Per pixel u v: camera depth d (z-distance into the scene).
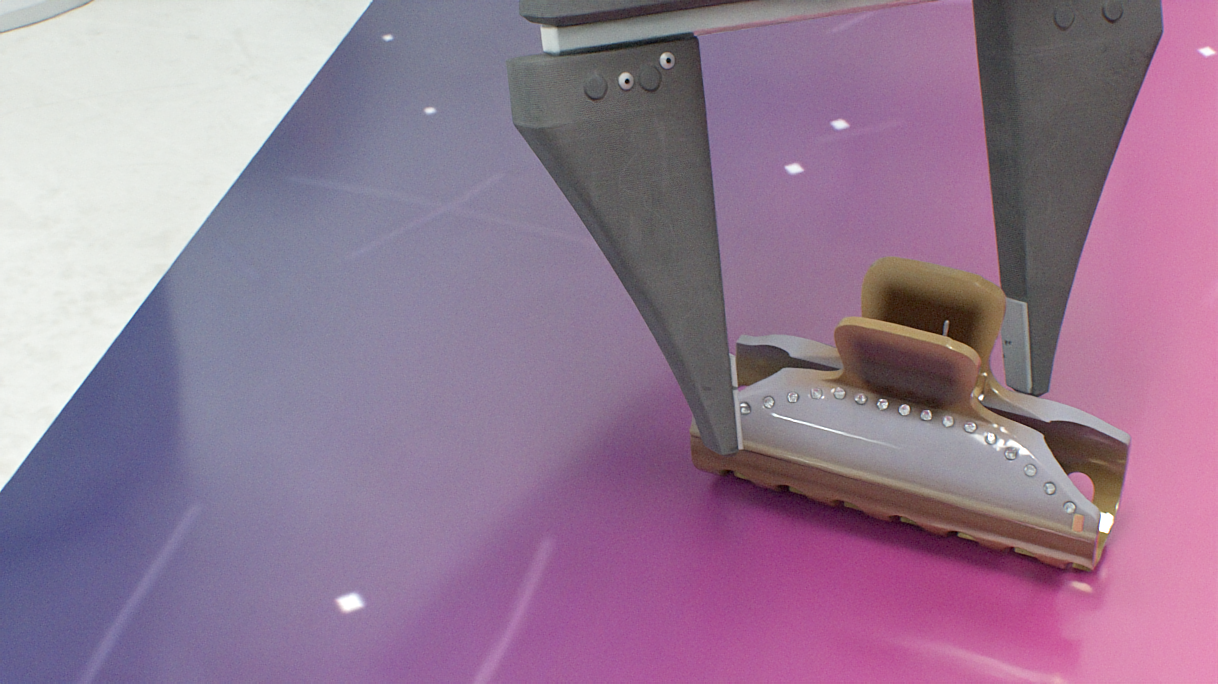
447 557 0.549
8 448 0.580
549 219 0.650
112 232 0.648
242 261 0.635
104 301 0.625
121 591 0.539
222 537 0.553
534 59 0.516
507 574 0.544
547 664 0.523
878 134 0.683
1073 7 0.538
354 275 0.630
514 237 0.644
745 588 0.541
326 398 0.592
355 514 0.559
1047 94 0.540
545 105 0.510
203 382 0.596
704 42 0.720
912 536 0.555
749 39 0.722
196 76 0.708
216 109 0.695
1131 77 0.544
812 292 0.626
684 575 0.545
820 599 0.539
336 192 0.659
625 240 0.520
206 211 0.656
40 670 0.520
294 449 0.577
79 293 0.627
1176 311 0.621
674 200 0.521
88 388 0.594
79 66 0.712
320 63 0.714
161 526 0.556
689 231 0.523
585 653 0.526
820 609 0.536
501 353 0.606
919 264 0.543
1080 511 0.526
